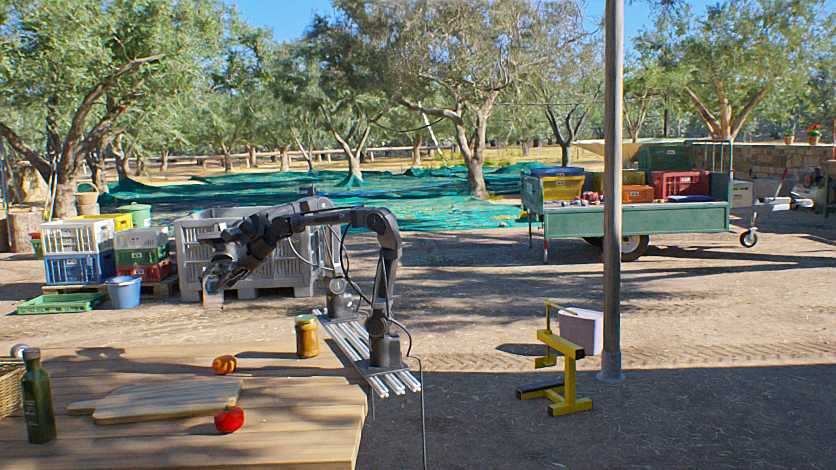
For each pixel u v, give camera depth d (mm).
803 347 4040
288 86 19033
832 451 2743
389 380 1670
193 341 4636
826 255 6848
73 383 1782
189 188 21983
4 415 1555
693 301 5217
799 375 3594
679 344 4186
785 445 2809
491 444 2920
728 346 4114
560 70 13399
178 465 1301
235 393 1620
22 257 8677
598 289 5735
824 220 9344
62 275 6028
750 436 2902
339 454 1321
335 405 1574
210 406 1545
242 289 5805
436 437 3006
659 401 3315
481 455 2822
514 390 3528
